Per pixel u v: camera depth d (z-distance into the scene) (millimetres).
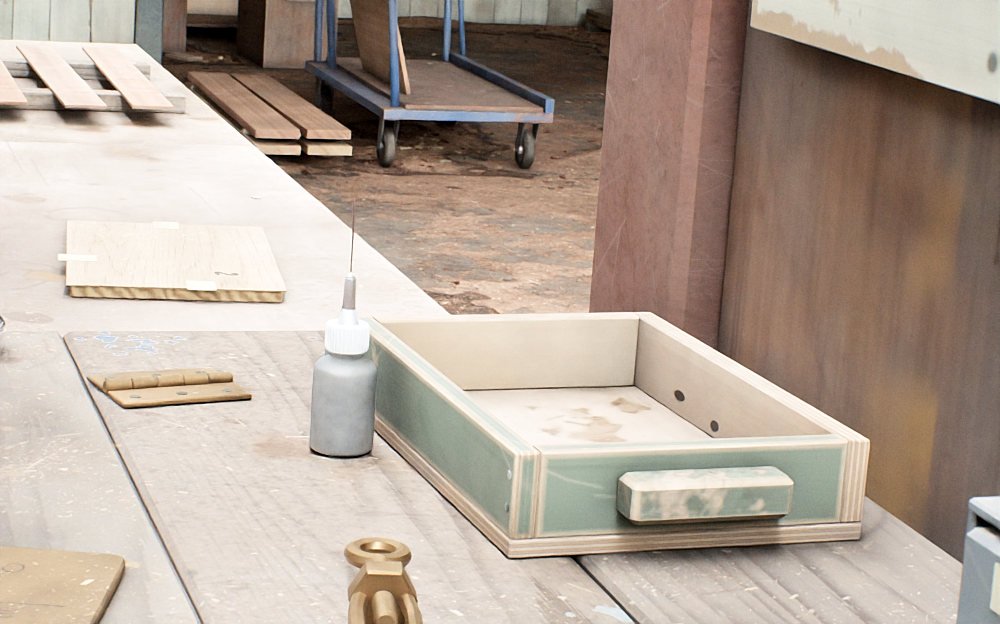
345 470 1182
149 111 2689
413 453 1190
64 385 1301
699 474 1073
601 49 10720
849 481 1114
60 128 2537
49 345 1384
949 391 1193
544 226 6458
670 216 1476
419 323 1291
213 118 2680
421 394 1177
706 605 1020
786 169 1384
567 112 8681
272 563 1038
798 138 1368
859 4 1241
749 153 1435
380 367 1241
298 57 9382
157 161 2377
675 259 1472
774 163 1400
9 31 7939
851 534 1121
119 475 1147
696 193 1458
